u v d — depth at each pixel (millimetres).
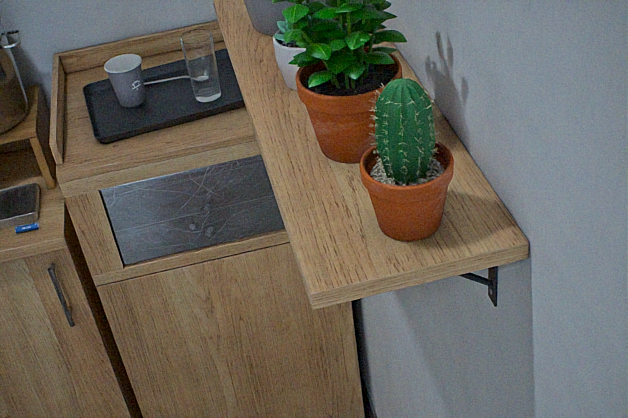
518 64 777
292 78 1110
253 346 2091
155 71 1974
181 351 2049
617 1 577
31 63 2027
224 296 1979
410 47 1129
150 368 2060
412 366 1627
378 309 1872
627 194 627
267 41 1249
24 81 2049
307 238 891
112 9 1994
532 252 852
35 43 2000
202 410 2183
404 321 1605
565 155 721
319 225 906
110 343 2146
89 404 2155
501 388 1067
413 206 831
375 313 1926
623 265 660
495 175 910
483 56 863
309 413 2278
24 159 2072
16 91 1876
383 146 822
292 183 969
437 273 847
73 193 1734
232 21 1315
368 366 2239
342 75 974
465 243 858
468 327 1159
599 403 767
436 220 862
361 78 947
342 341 2147
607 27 600
